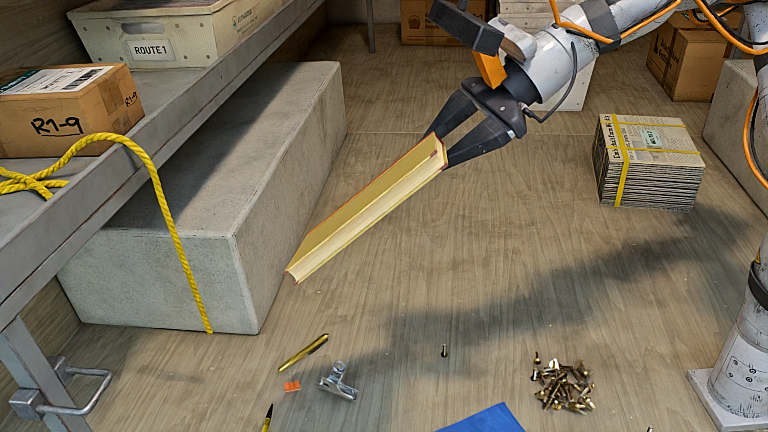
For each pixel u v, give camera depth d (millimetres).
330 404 890
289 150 1170
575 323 1012
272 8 1265
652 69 2083
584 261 1162
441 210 1359
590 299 1063
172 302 1001
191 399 912
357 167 1573
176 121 774
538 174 1484
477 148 619
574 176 1464
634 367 918
